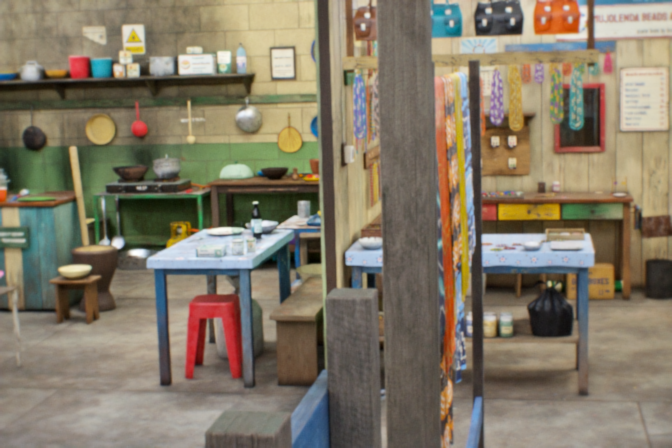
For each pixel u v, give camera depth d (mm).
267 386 6441
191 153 10552
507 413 5815
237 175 10175
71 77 10653
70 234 8769
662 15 8491
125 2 10458
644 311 8029
